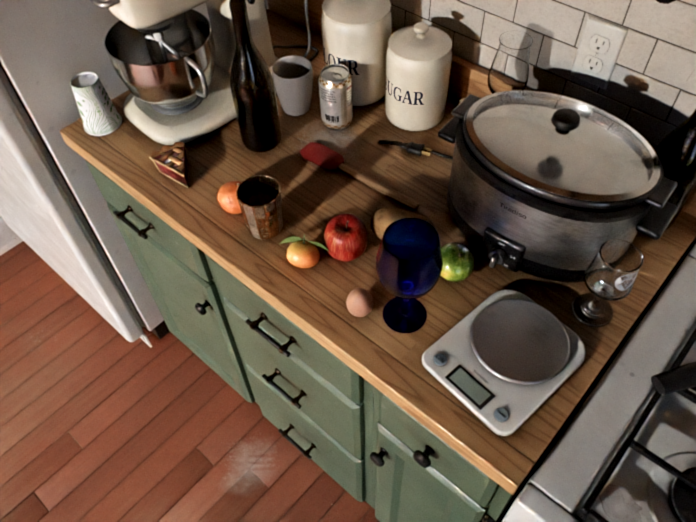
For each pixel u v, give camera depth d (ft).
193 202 3.736
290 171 3.878
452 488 3.338
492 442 2.756
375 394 3.419
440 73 3.729
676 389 2.517
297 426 4.920
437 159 3.904
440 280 3.318
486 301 3.162
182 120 4.038
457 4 3.864
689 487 2.653
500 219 3.105
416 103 3.860
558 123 2.911
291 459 5.770
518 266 3.223
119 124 4.196
